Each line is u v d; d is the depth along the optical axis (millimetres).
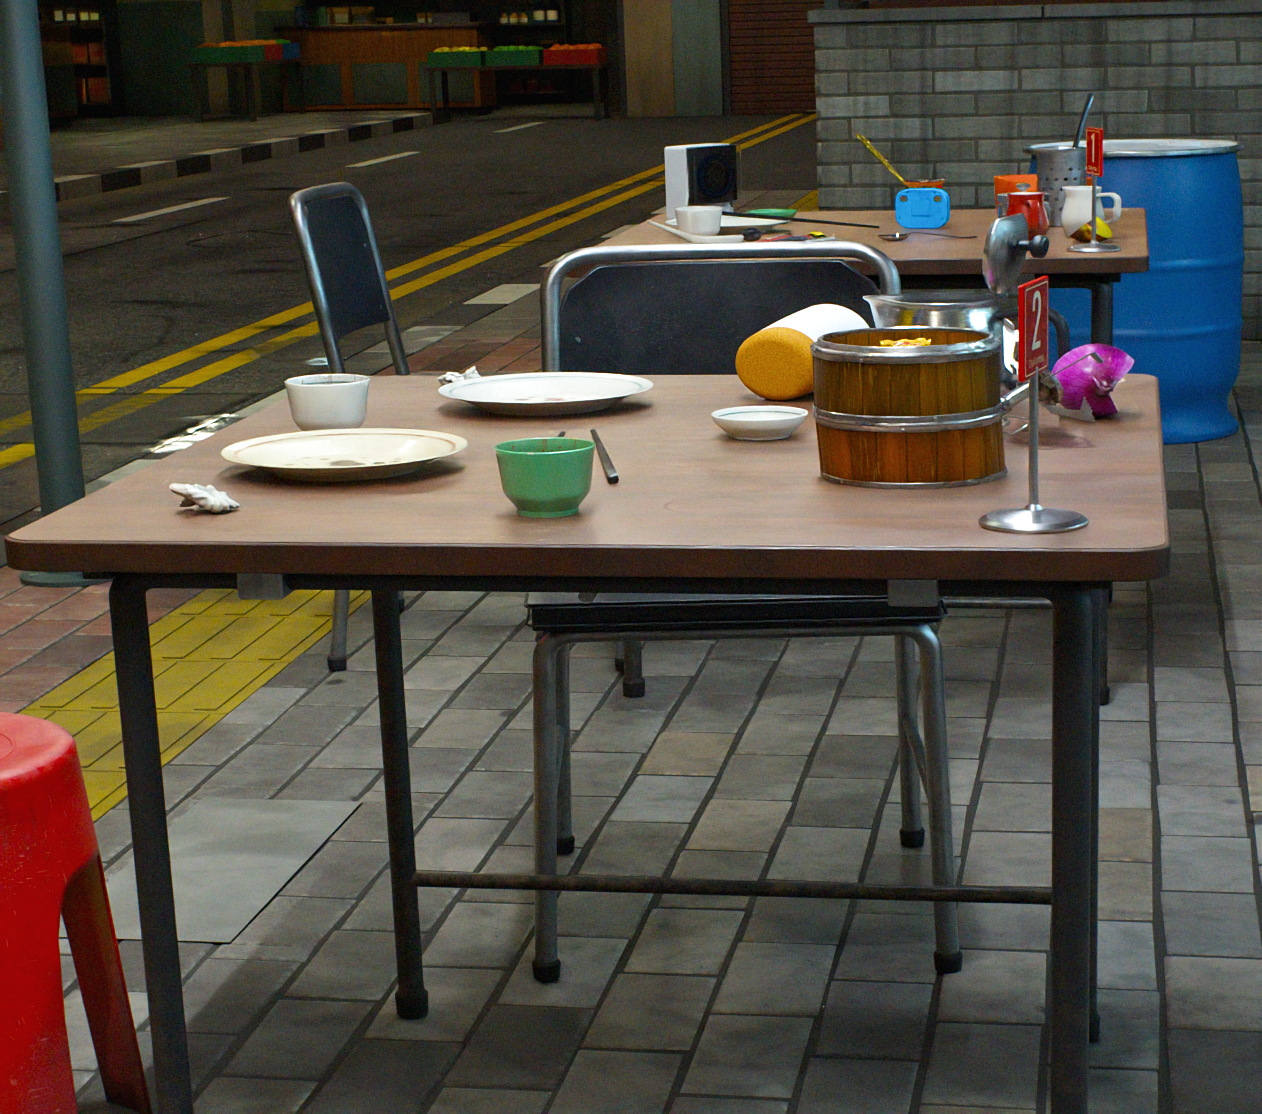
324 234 4109
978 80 7441
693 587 1820
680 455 2089
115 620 1894
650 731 3689
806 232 3992
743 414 2195
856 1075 2503
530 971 2793
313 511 1897
